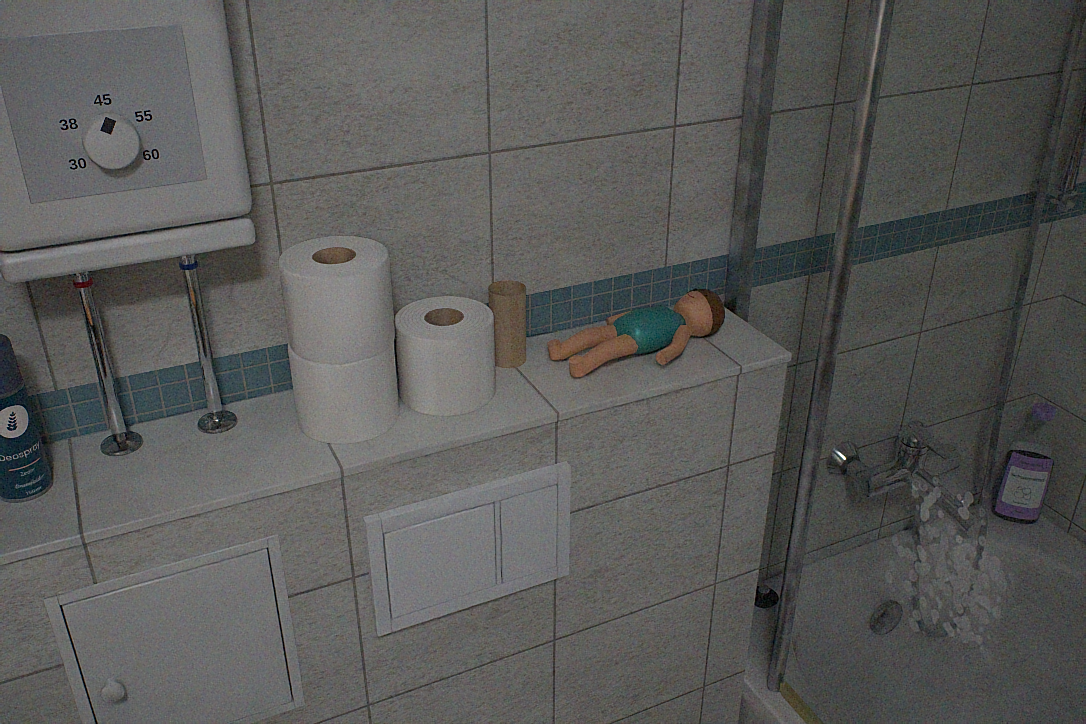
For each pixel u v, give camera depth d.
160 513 0.976
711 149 1.295
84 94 0.861
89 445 1.079
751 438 1.306
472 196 1.175
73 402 1.076
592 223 1.266
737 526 1.372
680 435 1.246
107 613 0.997
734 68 1.256
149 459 1.056
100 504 0.988
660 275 1.350
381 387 1.074
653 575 1.341
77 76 0.852
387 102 1.081
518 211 1.211
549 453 1.164
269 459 1.057
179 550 1.006
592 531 1.253
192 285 1.029
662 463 1.254
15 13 0.814
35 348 1.034
